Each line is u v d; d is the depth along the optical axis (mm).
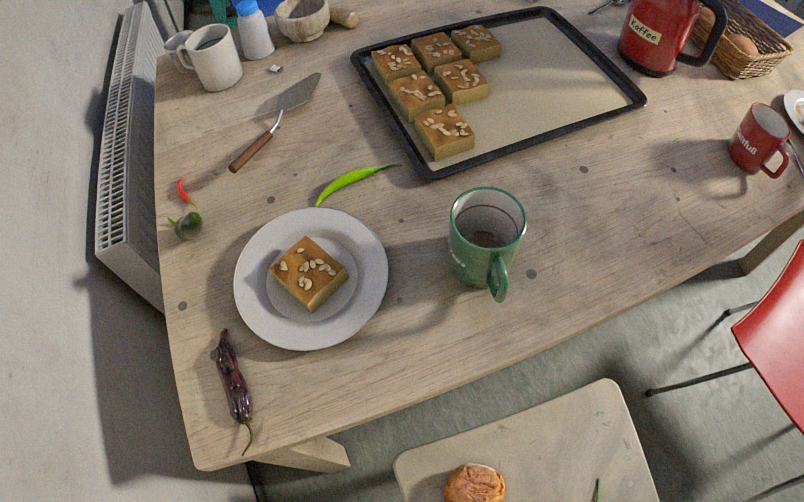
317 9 789
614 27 816
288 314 527
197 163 652
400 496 1076
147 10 1046
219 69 692
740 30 802
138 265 704
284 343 497
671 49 675
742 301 1304
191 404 477
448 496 667
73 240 620
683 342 1249
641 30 676
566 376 1220
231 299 542
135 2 1234
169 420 758
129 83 855
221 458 448
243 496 944
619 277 546
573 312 526
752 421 1104
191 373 496
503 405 1188
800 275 851
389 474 1105
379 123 679
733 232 575
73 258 606
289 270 522
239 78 740
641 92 691
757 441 1072
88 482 442
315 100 708
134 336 747
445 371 496
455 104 687
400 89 672
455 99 678
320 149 656
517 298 537
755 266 1288
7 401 368
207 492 773
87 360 557
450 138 618
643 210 595
